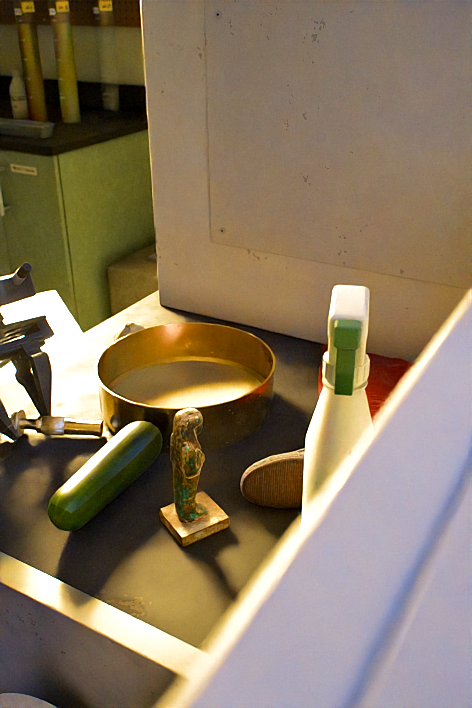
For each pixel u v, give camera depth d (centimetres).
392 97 79.4
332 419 52.7
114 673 56.2
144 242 271.7
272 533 64.7
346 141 84.2
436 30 74.4
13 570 60.8
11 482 71.7
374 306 91.3
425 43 75.4
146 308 109.4
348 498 12.1
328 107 83.6
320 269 93.2
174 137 96.4
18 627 61.5
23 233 242.0
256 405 77.1
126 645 53.8
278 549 62.8
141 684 54.8
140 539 64.2
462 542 11.2
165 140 97.3
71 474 72.7
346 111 82.7
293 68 83.8
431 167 80.3
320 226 90.4
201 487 70.6
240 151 91.9
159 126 96.9
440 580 10.5
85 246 243.0
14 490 70.6
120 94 271.8
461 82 75.2
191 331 91.2
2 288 70.2
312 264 93.5
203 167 96.0
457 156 78.4
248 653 9.4
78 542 63.9
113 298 254.7
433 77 76.4
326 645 9.5
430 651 9.4
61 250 236.0
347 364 48.3
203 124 93.3
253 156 91.2
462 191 79.7
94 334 101.6
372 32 77.7
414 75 77.3
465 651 9.4
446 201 81.0
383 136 81.7
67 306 245.6
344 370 48.4
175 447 61.4
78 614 56.5
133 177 257.1
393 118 80.3
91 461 67.6
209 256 101.5
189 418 59.7
